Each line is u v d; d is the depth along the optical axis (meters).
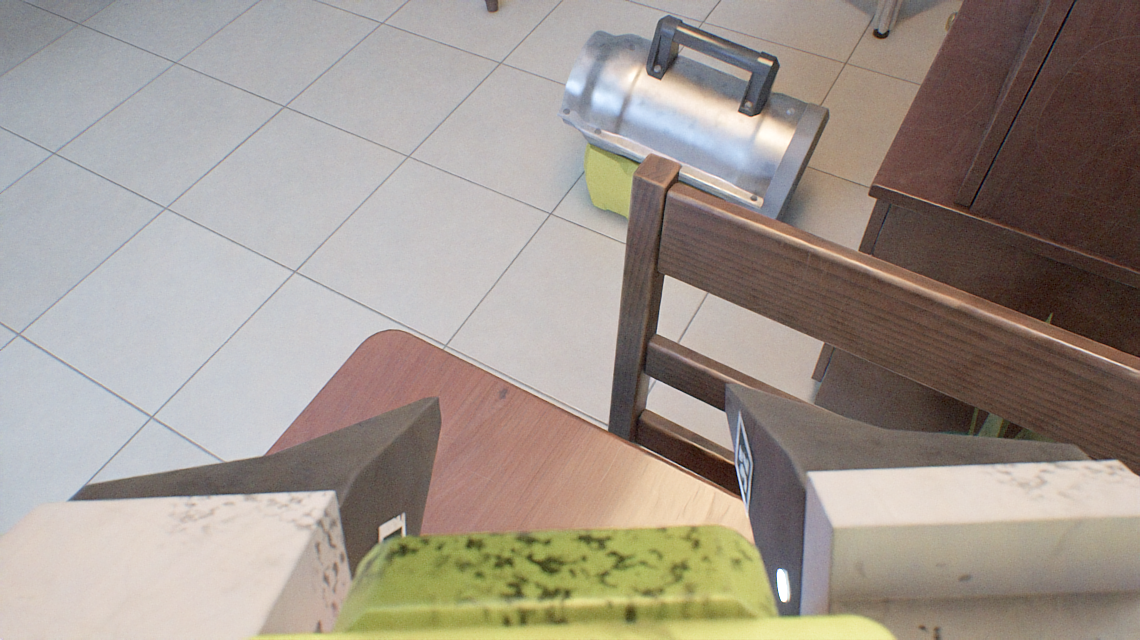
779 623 0.059
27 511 1.396
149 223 1.799
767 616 0.061
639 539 0.066
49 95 2.093
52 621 0.078
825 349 1.319
